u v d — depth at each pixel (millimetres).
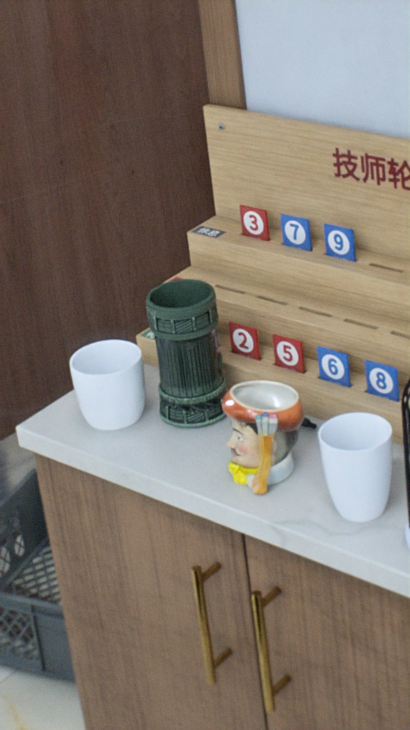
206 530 1856
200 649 1961
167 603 1968
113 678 2120
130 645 2061
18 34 3053
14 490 3213
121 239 3381
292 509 1761
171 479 1844
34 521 3287
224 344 2046
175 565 1924
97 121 3254
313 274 2012
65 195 3235
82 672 2166
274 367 1976
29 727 2819
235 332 2009
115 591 2033
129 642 2059
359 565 1673
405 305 1931
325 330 1949
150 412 1990
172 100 3399
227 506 1782
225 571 1863
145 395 2030
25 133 3121
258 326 2026
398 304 1938
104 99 3254
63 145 3201
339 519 1733
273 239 2085
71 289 3307
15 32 3046
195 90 3443
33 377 3284
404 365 1886
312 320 1970
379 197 1972
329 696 1829
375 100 1952
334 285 1996
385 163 1944
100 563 2030
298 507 1763
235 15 2041
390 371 1859
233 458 1830
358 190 1990
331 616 1769
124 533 1968
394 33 1893
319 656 1811
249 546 1815
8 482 3298
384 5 1886
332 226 1998
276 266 2050
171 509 1884
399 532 1699
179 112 3422
